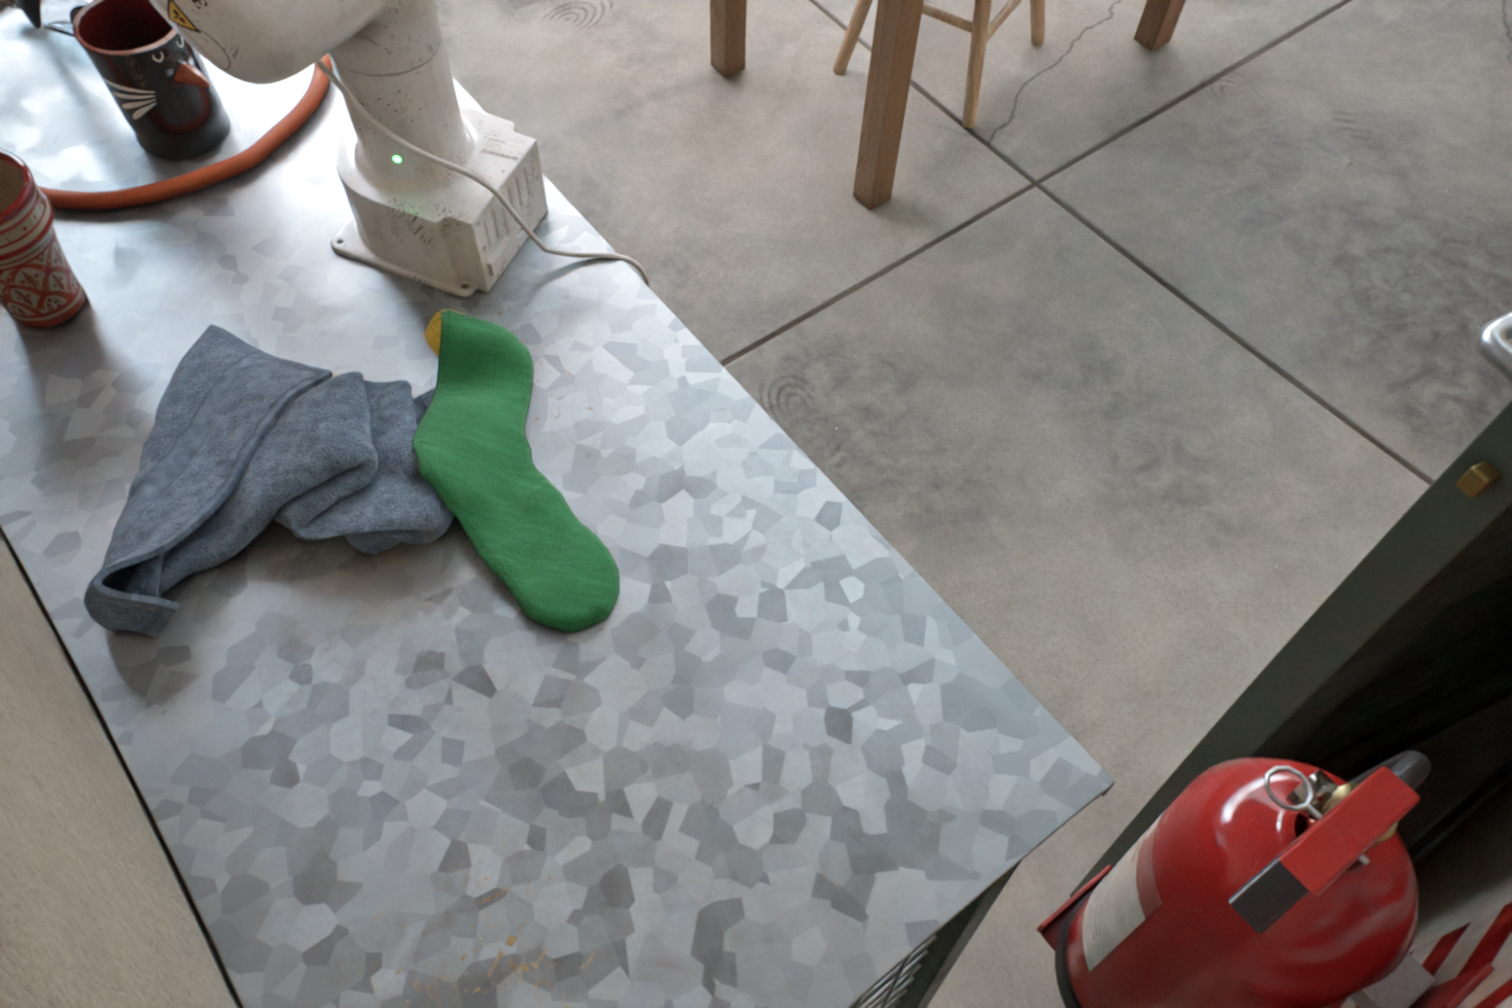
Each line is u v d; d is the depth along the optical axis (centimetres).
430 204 93.5
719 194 237.3
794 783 76.1
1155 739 175.9
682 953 70.6
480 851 73.6
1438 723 165.8
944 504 197.6
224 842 74.0
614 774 76.3
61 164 105.4
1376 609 90.4
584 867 73.1
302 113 108.2
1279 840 77.9
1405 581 86.8
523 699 79.0
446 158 93.9
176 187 102.8
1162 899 84.6
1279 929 76.6
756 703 79.0
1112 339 217.7
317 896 72.2
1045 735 78.2
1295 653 100.3
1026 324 219.5
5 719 59.1
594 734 77.7
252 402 88.3
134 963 55.8
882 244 230.4
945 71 258.2
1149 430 206.6
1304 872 64.9
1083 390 211.2
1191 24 266.4
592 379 93.9
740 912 71.8
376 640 81.3
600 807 75.1
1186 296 223.7
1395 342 217.8
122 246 100.5
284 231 101.9
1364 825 68.3
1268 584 190.4
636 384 93.7
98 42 102.1
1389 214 235.1
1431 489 81.7
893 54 206.5
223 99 110.5
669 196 236.8
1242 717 110.5
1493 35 263.2
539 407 92.3
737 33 249.3
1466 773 174.6
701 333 217.5
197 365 91.2
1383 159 243.3
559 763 76.6
